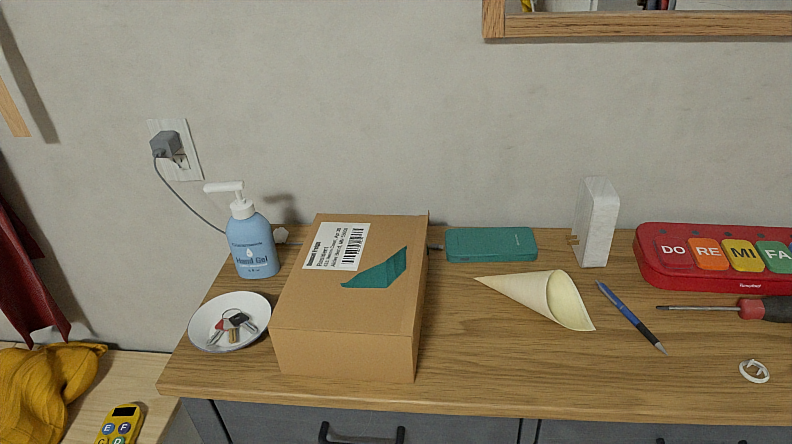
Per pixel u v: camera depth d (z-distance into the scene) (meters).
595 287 0.694
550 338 0.626
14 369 0.971
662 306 0.645
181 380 0.607
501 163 0.783
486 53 0.689
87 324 1.128
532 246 0.752
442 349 0.623
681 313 0.644
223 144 0.817
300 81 0.742
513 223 0.845
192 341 0.625
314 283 0.612
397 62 0.710
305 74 0.735
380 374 0.582
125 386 1.046
